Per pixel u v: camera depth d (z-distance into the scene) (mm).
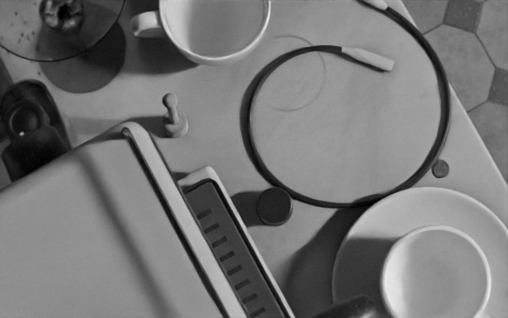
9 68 1138
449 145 1127
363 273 1098
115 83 1136
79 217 784
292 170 1123
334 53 1140
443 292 1093
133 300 776
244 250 1044
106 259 780
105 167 789
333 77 1136
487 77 2060
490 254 1099
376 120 1130
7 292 777
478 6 2079
